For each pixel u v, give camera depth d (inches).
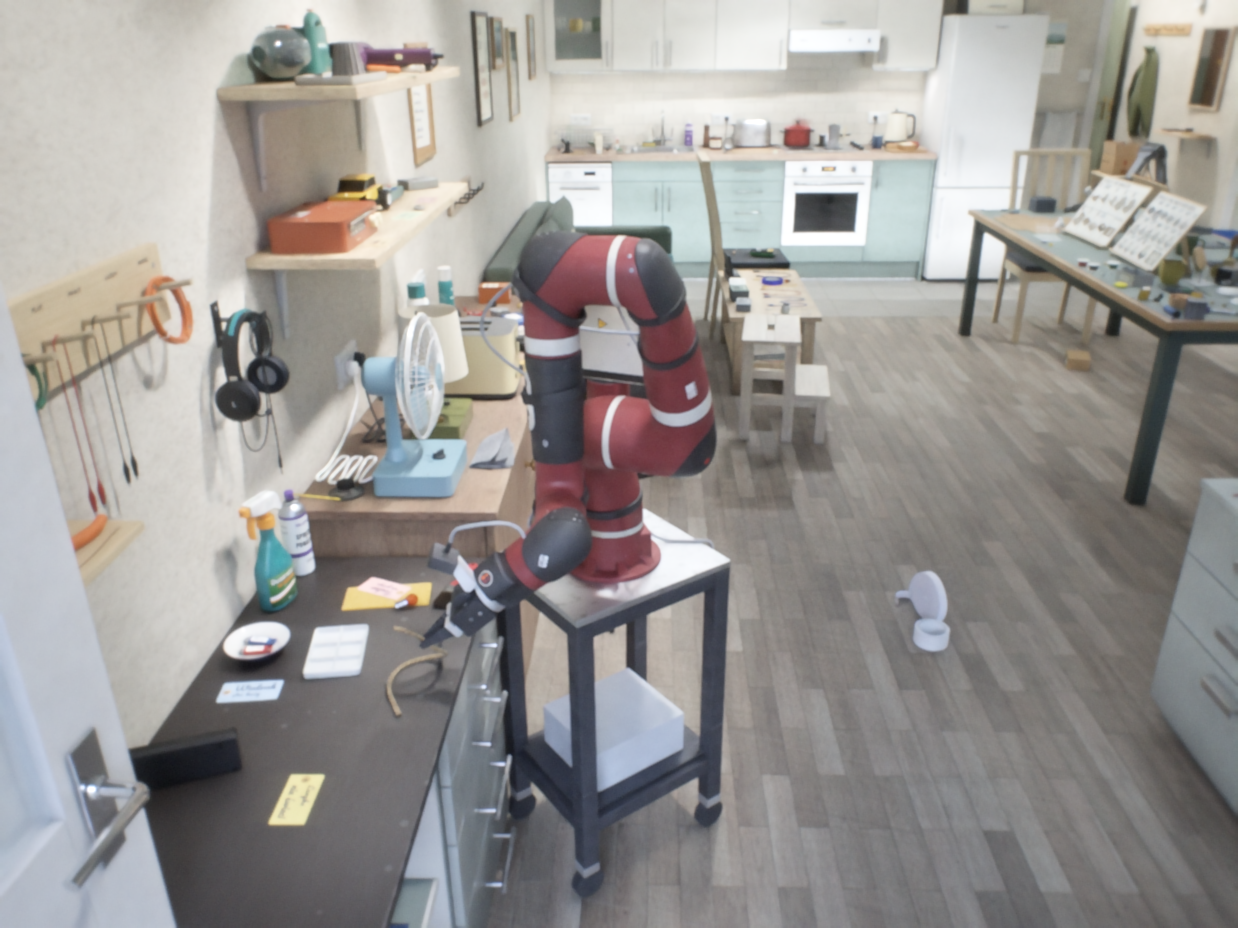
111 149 54.19
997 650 114.17
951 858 85.66
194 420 64.18
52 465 48.99
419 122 124.16
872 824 89.41
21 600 33.87
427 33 129.74
